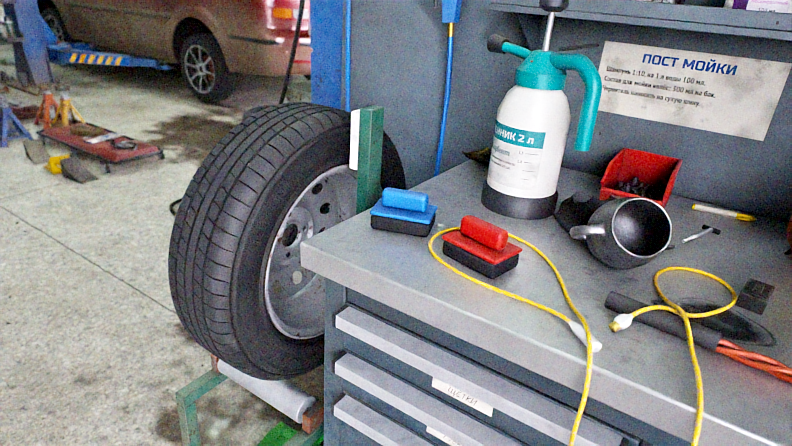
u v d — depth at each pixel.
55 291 2.031
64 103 3.736
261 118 0.985
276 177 0.900
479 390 0.634
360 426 0.794
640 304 0.604
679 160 0.959
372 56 1.308
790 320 0.637
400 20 1.231
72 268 2.186
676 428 0.504
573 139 1.091
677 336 0.583
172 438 1.447
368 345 0.769
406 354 0.686
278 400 1.101
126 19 5.027
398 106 1.312
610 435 0.577
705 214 0.930
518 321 0.596
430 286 0.651
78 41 5.836
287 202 0.935
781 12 0.764
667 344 0.576
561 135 0.814
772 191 0.923
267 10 4.089
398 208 0.787
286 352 1.065
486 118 1.187
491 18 1.107
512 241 0.780
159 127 4.080
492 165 0.868
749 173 0.934
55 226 2.507
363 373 0.762
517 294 0.648
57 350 1.733
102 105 4.553
